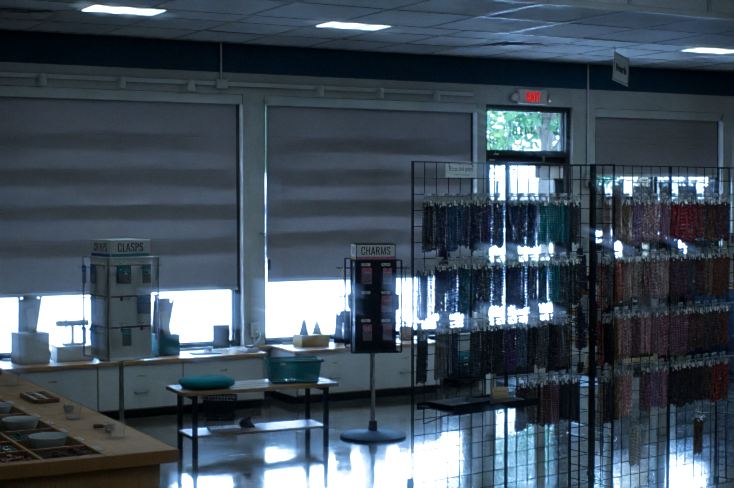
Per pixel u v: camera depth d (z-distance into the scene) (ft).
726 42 31.305
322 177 39.307
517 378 22.192
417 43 37.745
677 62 43.150
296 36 36.059
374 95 39.881
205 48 37.250
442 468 28.507
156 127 36.813
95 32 35.150
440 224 20.966
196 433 29.561
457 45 38.238
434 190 41.178
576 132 43.534
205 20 32.653
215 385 29.755
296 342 38.156
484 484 26.932
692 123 46.129
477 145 41.701
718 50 39.740
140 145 36.601
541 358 22.379
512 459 29.475
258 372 36.442
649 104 44.967
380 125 40.206
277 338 38.986
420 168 40.920
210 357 35.702
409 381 38.761
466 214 21.251
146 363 34.844
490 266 21.567
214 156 37.656
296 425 31.021
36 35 34.973
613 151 44.471
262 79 38.113
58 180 35.532
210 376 30.210
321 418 34.880
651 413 35.668
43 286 35.415
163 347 35.780
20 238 35.088
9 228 34.942
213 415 34.467
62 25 33.707
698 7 26.771
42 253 35.374
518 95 42.102
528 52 40.116
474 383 41.343
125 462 14.712
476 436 32.279
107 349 28.333
